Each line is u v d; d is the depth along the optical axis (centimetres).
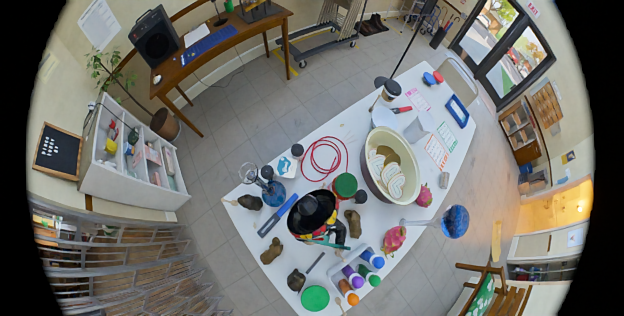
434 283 104.1
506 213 124.8
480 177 141.0
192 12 80.7
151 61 67.5
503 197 133.1
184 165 129.4
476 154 151.2
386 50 193.2
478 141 158.6
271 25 95.7
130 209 62.8
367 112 66.7
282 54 176.0
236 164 132.7
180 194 105.1
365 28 207.6
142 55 58.0
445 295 98.1
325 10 151.5
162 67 75.2
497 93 179.1
